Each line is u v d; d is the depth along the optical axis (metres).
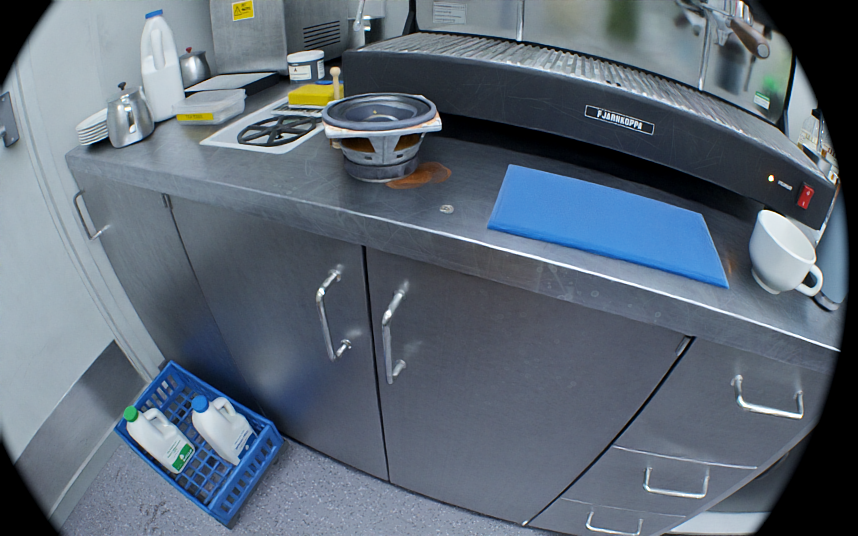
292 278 0.518
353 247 0.435
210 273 0.615
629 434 0.439
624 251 0.337
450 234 0.362
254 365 0.767
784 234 0.296
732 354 0.303
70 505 0.742
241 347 0.740
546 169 0.468
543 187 0.424
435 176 0.447
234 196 0.453
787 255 0.246
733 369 0.311
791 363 0.256
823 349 0.223
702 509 0.526
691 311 0.293
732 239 0.363
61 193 0.692
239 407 0.908
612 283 0.316
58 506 0.718
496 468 0.628
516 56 0.464
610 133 0.417
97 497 0.811
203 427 0.751
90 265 0.834
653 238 0.354
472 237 0.357
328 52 0.939
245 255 0.535
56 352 0.789
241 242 0.521
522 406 0.487
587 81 0.395
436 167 0.465
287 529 0.871
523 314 0.393
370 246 0.409
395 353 0.523
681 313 0.299
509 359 0.442
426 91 0.486
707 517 0.622
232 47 0.835
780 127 0.420
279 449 0.929
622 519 0.609
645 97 0.373
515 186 0.424
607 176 0.463
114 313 0.945
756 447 0.351
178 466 0.820
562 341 0.393
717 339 0.293
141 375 1.150
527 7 0.541
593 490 0.565
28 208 0.639
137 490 0.877
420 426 0.628
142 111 0.594
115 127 0.568
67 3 0.484
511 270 0.355
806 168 0.289
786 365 0.270
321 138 0.542
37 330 0.717
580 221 0.374
